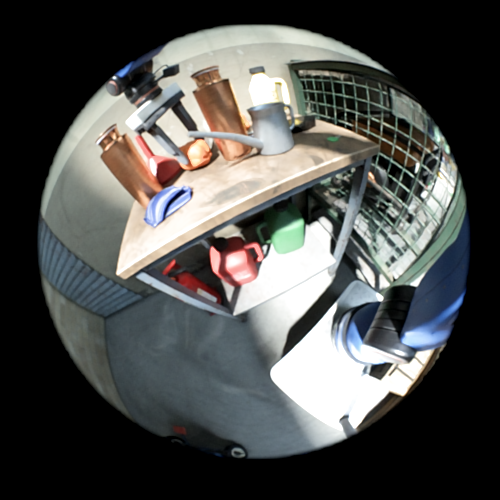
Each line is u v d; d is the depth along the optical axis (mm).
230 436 417
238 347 789
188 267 1087
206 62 298
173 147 274
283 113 243
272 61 353
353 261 809
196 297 460
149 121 195
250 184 260
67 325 505
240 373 697
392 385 205
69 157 248
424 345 92
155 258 256
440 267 90
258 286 748
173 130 470
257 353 747
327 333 502
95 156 358
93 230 564
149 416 472
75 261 576
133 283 970
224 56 295
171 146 269
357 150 251
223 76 372
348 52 235
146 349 876
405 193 413
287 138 279
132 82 111
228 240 662
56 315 373
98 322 1007
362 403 271
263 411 531
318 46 257
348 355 321
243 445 346
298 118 361
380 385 290
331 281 860
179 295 399
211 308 542
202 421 508
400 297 200
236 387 650
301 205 1066
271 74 407
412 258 735
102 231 601
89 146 307
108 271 788
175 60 237
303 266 741
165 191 277
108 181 469
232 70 360
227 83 201
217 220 254
